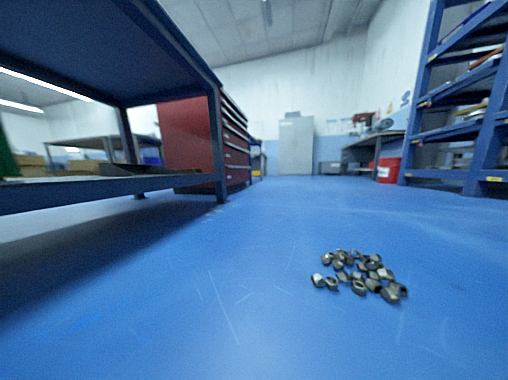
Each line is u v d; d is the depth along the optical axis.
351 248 0.345
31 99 5.765
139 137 1.713
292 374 0.136
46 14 0.409
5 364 0.148
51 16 0.415
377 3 2.836
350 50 3.388
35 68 0.603
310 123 3.534
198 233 0.448
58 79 0.663
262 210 0.685
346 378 0.132
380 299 0.211
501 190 1.066
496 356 0.145
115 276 0.270
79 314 0.198
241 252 0.339
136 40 0.496
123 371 0.140
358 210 0.650
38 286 0.250
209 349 0.156
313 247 0.353
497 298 0.208
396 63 2.323
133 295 0.227
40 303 0.217
